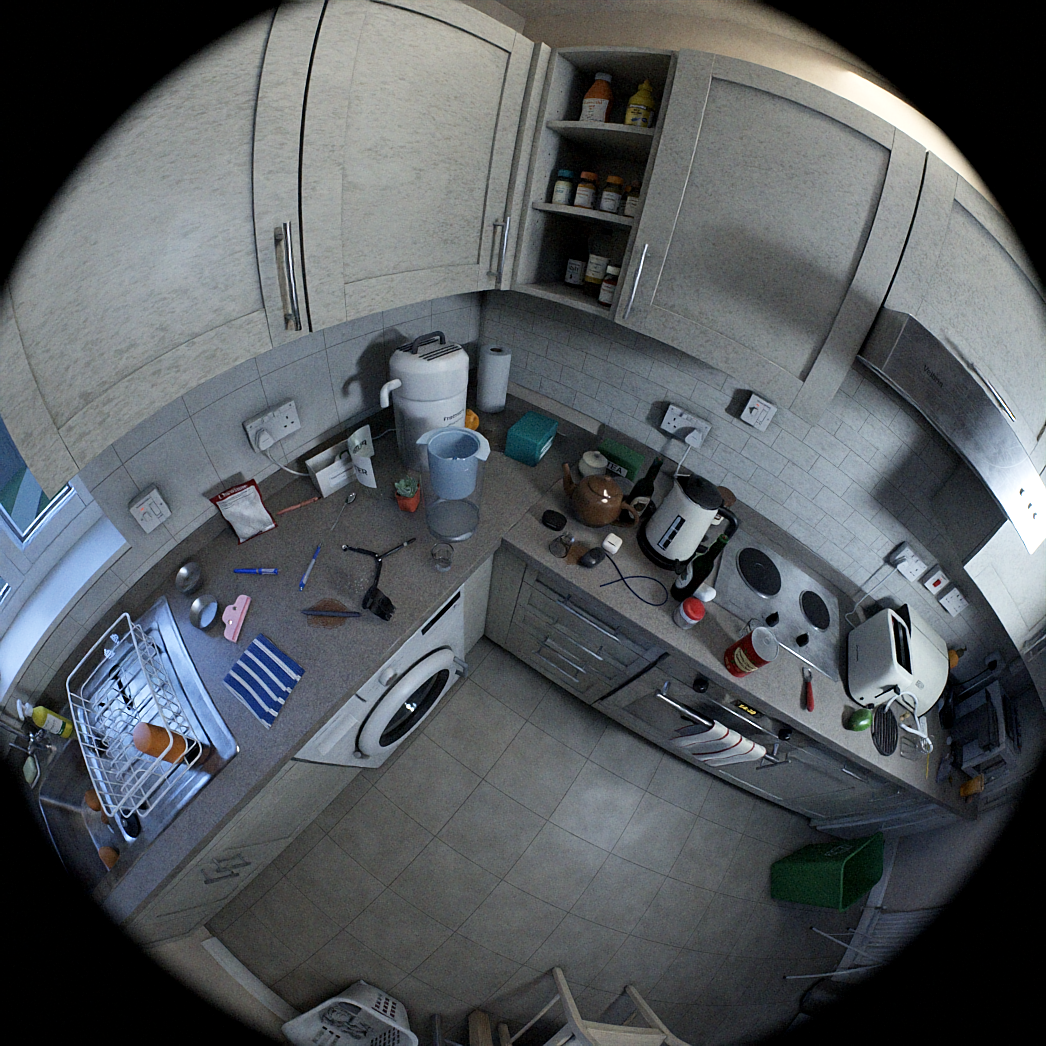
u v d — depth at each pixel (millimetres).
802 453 792
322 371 773
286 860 708
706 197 379
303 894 622
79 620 318
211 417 553
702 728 824
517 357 1208
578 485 875
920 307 230
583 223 751
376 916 648
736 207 361
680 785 1180
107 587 401
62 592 287
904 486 590
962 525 374
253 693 482
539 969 555
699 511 725
